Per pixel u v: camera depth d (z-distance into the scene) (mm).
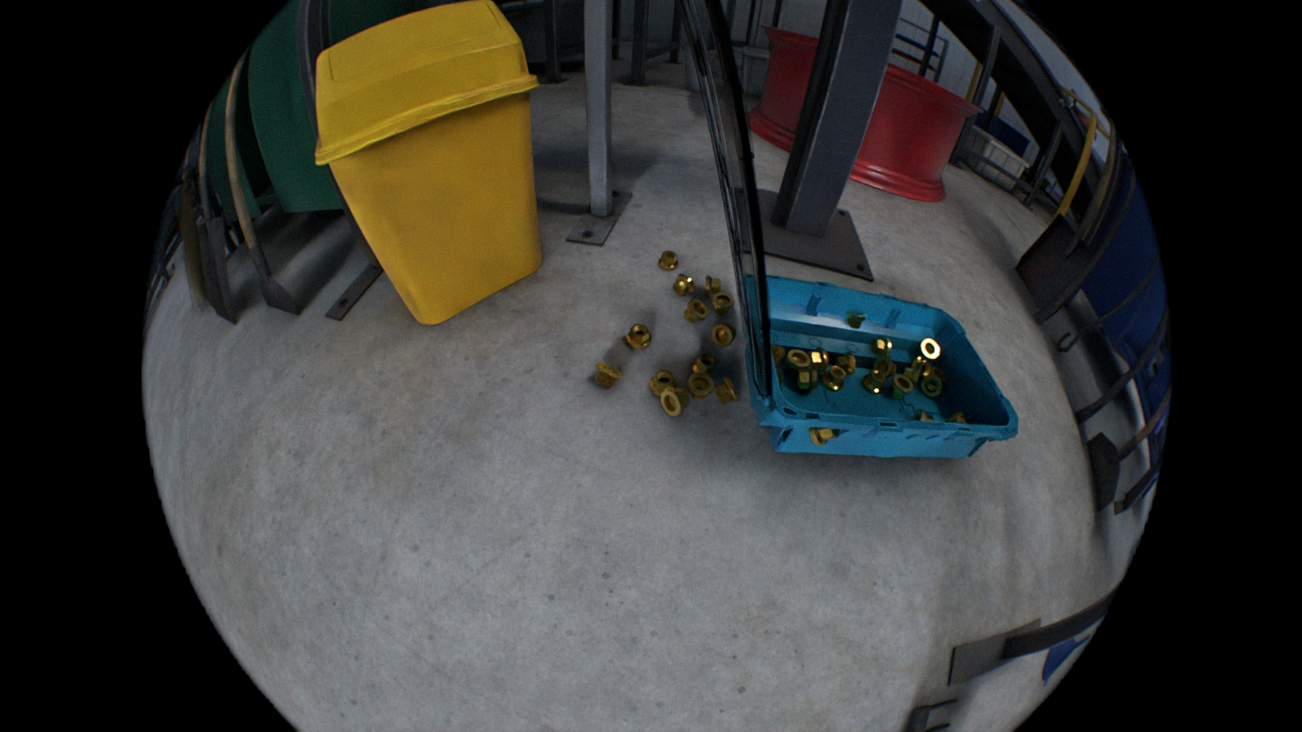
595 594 343
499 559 355
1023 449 466
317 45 249
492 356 524
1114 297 522
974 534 380
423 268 467
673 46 2183
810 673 291
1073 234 619
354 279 622
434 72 292
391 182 349
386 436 427
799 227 764
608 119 595
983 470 444
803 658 303
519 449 439
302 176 522
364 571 314
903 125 896
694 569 366
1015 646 229
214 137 326
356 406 449
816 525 400
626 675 291
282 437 394
